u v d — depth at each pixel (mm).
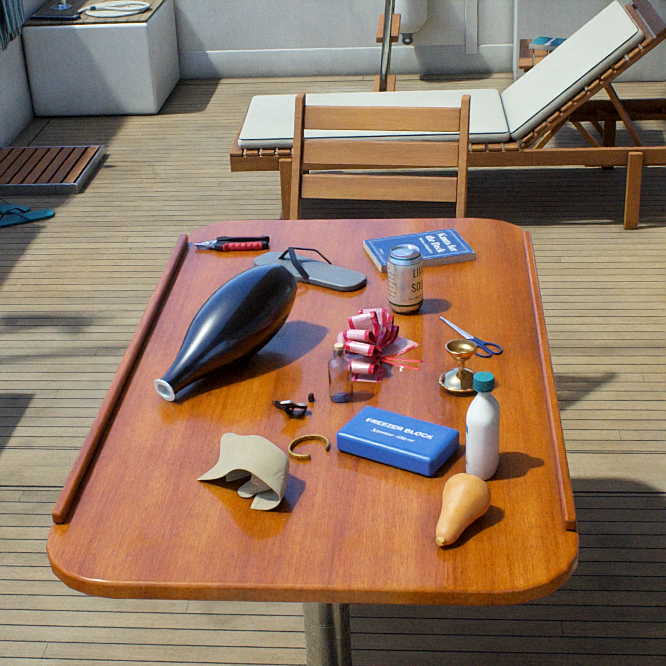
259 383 2202
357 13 6400
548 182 5055
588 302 4084
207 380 2221
